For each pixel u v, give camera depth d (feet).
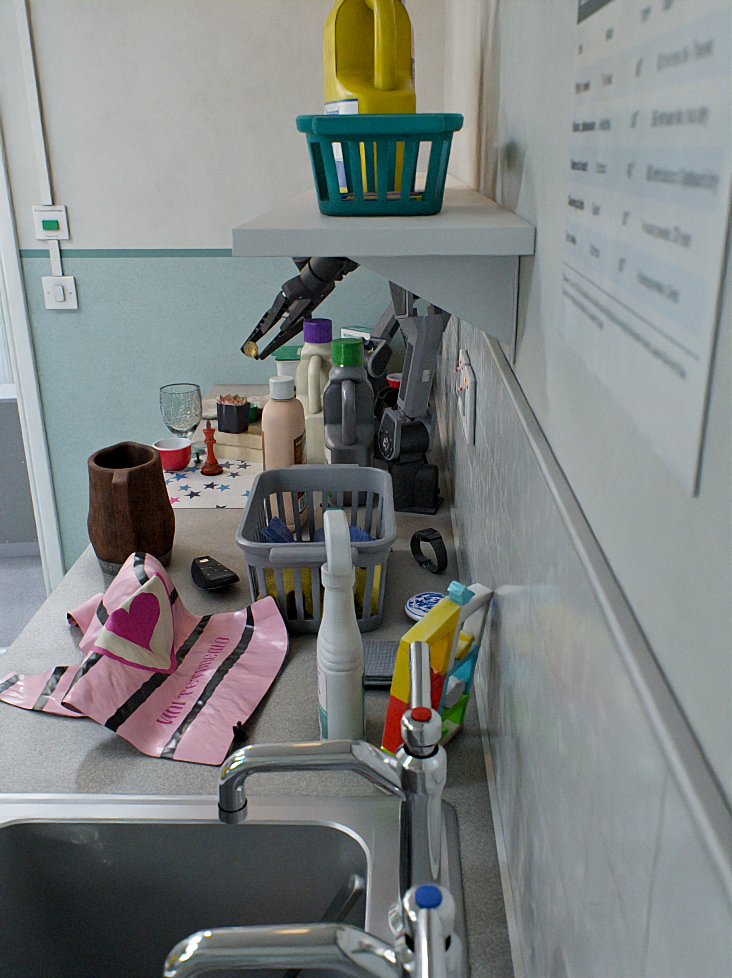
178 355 8.156
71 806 2.961
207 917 3.004
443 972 1.554
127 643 3.549
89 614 4.023
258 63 7.302
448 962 1.727
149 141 7.532
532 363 2.406
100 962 3.073
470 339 4.097
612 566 1.501
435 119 2.479
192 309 8.007
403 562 4.674
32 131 7.485
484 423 3.413
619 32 1.438
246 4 7.158
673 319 1.147
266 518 5.042
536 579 2.113
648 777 1.165
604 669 1.413
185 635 3.976
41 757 3.212
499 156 3.220
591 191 1.640
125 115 7.468
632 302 1.349
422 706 2.309
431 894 1.726
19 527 11.712
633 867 1.242
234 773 2.321
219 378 8.219
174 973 1.772
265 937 1.762
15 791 3.045
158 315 8.035
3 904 2.952
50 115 7.487
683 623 1.127
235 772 2.319
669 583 1.185
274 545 3.776
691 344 1.076
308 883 2.951
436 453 6.322
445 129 2.577
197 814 2.917
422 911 1.697
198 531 5.080
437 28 7.176
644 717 1.184
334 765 2.298
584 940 1.572
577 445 1.796
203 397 8.286
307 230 2.355
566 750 1.736
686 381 1.095
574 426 1.827
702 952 0.962
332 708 3.101
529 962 2.238
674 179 1.146
